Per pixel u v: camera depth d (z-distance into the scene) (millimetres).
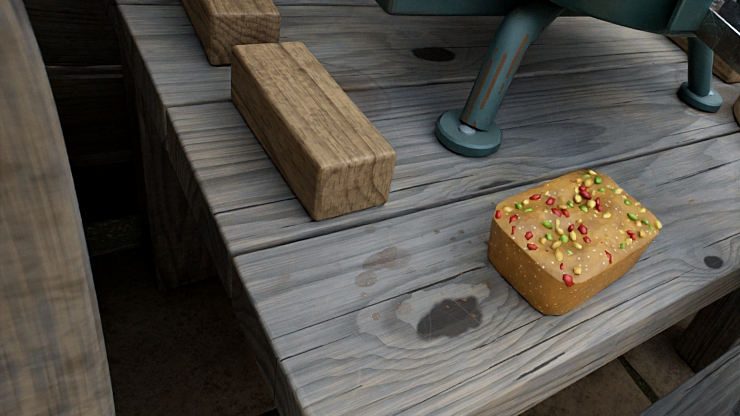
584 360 368
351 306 325
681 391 571
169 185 654
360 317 321
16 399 157
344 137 363
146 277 750
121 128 729
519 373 326
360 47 542
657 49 795
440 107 509
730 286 494
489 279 372
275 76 388
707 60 656
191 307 739
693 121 656
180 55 446
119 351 670
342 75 497
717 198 543
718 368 610
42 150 121
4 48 108
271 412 677
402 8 446
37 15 616
